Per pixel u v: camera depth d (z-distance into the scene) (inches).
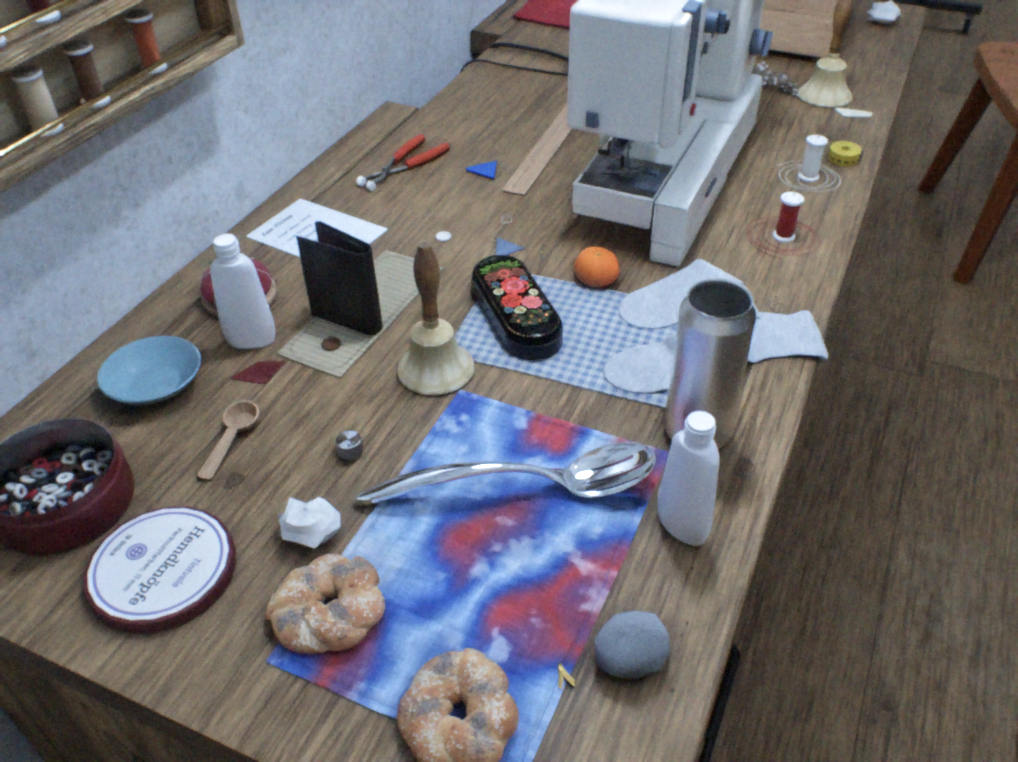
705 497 29.57
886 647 61.36
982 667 60.16
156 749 33.04
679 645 28.57
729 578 30.39
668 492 30.70
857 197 47.80
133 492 33.42
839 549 67.36
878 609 63.54
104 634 29.20
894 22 64.94
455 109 56.02
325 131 52.33
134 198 40.28
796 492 71.46
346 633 28.04
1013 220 99.28
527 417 36.07
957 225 98.74
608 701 27.23
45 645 28.94
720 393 32.08
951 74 126.42
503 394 37.15
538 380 37.74
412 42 58.52
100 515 31.67
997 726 57.16
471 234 45.82
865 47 61.84
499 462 32.35
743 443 34.92
